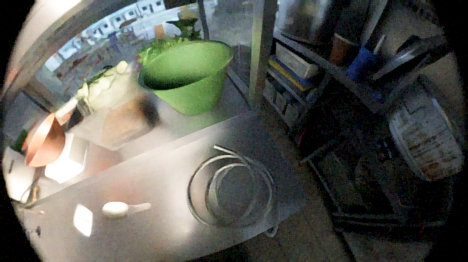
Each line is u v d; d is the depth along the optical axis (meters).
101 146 0.262
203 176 0.262
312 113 0.886
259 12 0.129
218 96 0.293
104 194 0.223
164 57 0.281
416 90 0.182
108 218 0.172
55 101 0.492
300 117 0.884
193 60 0.329
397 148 0.285
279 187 0.242
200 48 0.304
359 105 0.662
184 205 0.227
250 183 0.251
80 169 0.214
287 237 0.699
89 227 0.164
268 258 0.623
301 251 0.622
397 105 0.279
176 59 0.307
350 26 0.480
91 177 0.216
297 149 1.093
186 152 0.294
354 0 0.358
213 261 0.625
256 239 0.713
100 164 0.232
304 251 0.618
